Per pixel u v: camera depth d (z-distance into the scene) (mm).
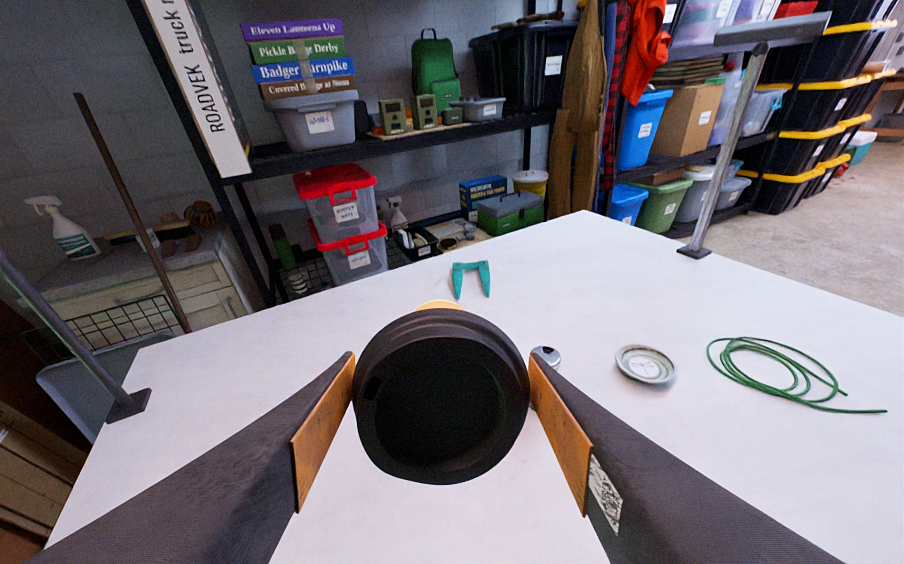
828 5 2346
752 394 545
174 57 910
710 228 2995
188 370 734
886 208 2979
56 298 1199
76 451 1508
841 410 502
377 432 134
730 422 508
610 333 699
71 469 1452
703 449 478
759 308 718
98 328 1270
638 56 1600
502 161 2488
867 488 418
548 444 508
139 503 70
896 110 5015
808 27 628
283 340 790
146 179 1647
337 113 1360
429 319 140
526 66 1642
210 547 63
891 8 2388
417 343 128
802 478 434
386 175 2156
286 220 2011
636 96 1767
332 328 811
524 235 1151
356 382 144
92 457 570
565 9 2194
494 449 139
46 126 1429
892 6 2382
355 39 1772
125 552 60
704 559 59
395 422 143
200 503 70
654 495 73
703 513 69
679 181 2588
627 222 2498
